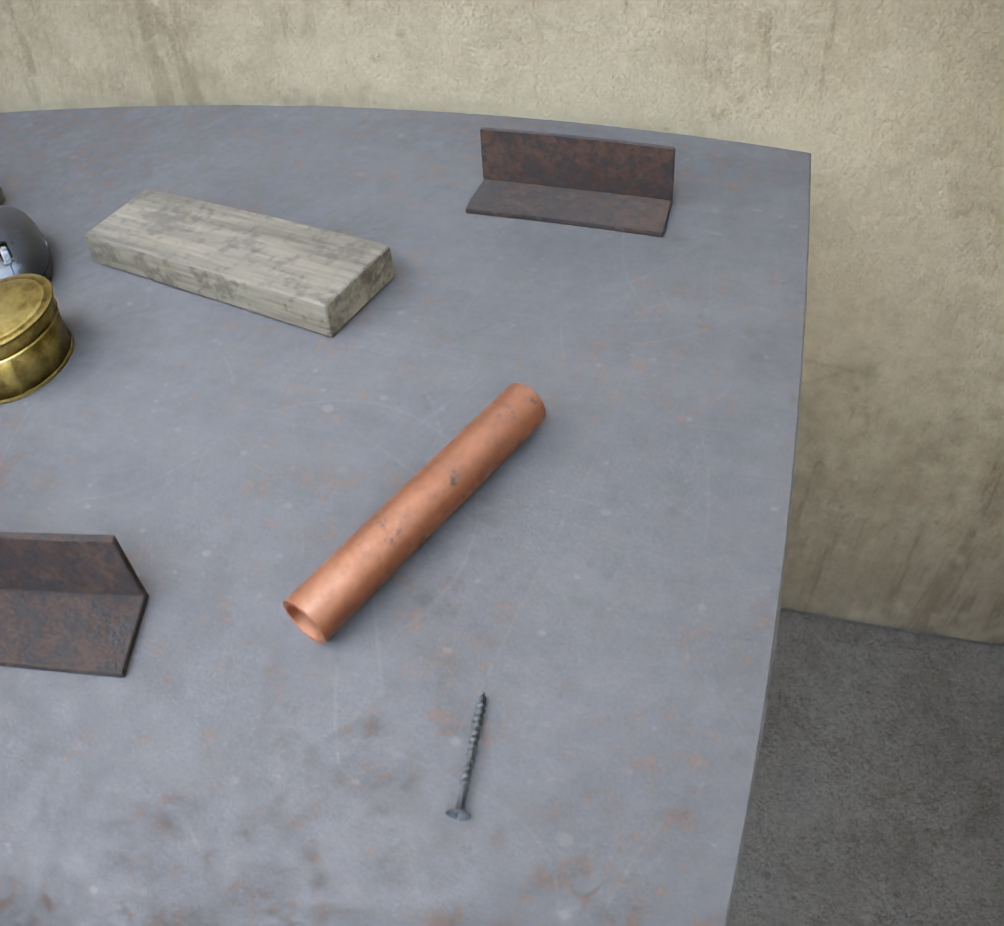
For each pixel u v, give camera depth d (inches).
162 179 23.69
